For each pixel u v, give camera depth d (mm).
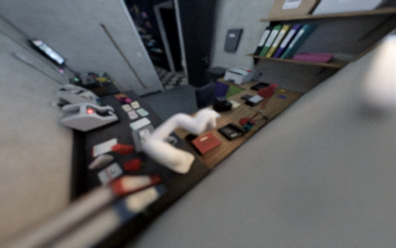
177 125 412
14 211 276
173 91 2857
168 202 413
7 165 326
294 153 122
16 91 544
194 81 2828
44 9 1088
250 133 855
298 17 835
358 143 73
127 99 970
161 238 165
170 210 333
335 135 100
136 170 512
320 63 912
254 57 1338
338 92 241
